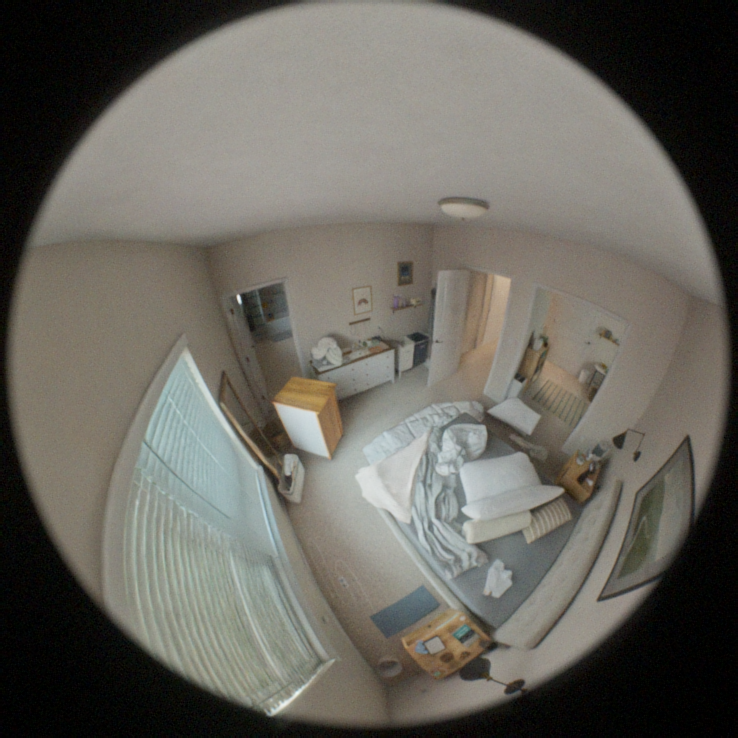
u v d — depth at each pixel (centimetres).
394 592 120.9
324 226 247.7
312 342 320.2
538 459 214.2
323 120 23.4
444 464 187.3
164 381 66.6
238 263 215.9
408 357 391.2
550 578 66.7
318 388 237.2
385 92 15.5
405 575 135.4
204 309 157.9
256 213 100.3
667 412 48.6
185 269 116.5
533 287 214.6
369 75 11.2
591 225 60.0
